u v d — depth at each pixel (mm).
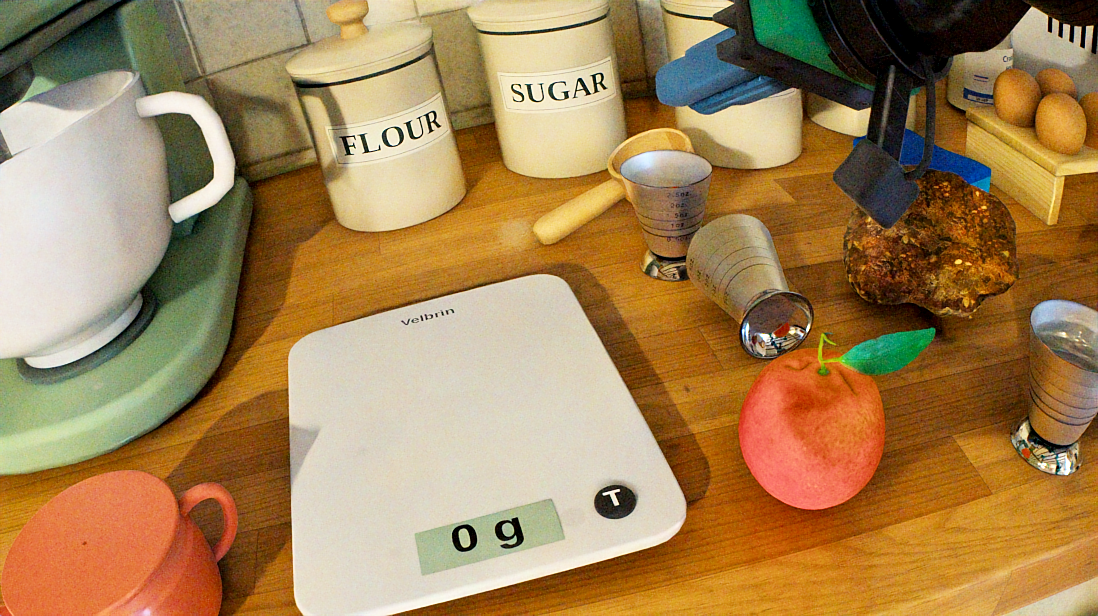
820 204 505
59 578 328
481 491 360
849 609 287
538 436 376
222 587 381
